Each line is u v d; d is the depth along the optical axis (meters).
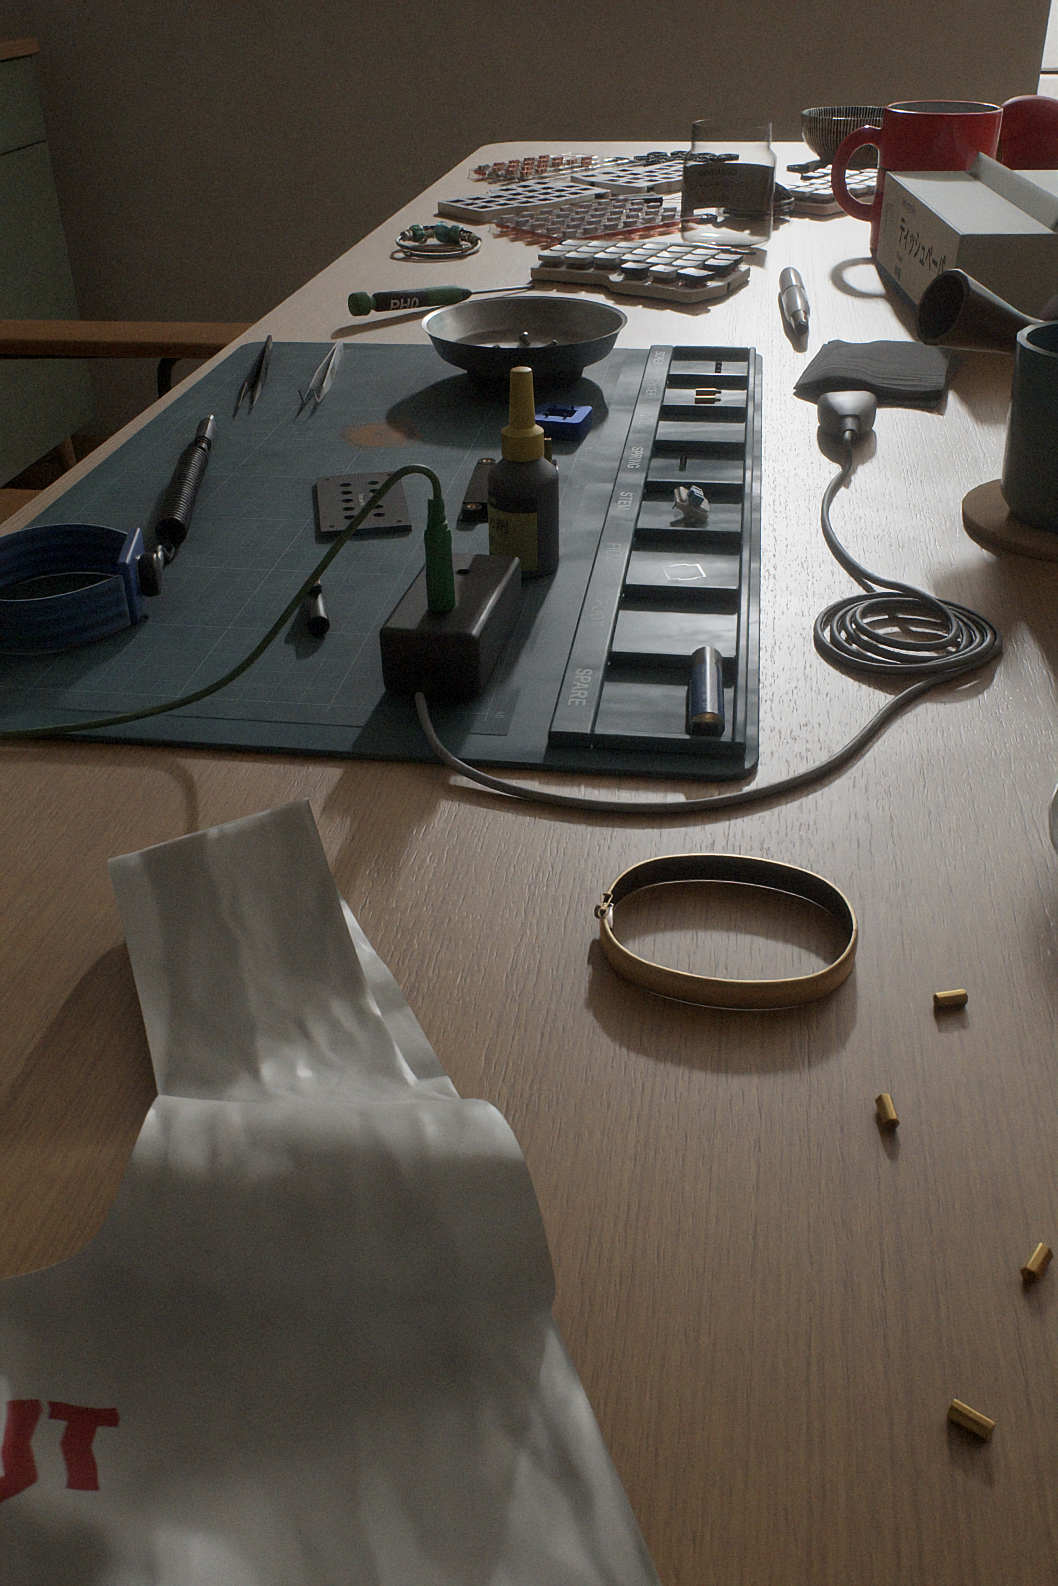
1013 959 0.324
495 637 0.440
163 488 0.597
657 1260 0.254
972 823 0.372
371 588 0.504
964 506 0.555
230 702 0.433
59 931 0.341
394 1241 0.228
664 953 0.329
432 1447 0.221
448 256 0.998
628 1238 0.258
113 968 0.328
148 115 2.417
